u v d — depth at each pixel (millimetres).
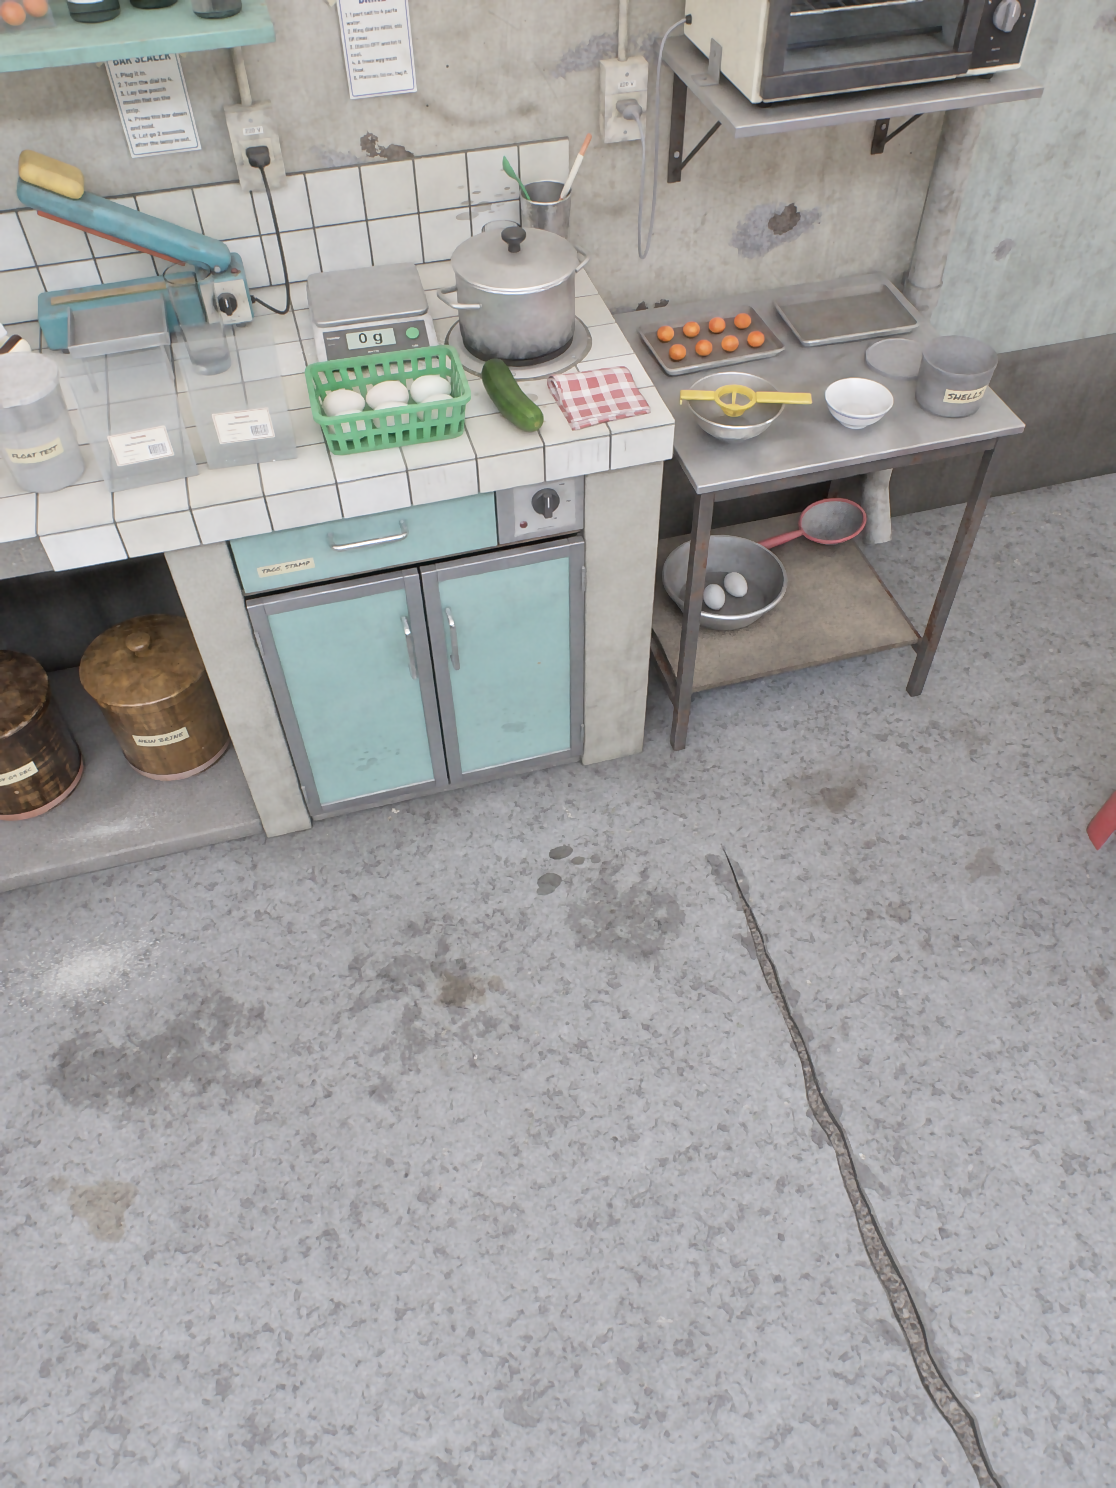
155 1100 1863
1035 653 2499
